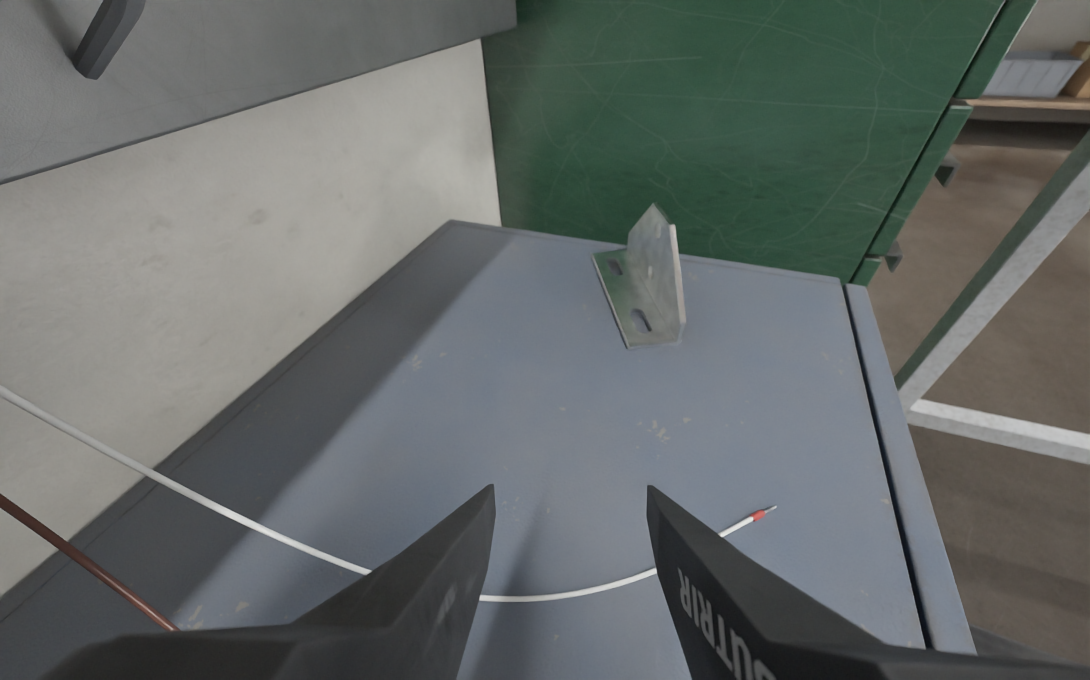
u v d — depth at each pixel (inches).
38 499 7.74
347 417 10.23
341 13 9.06
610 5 15.15
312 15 8.46
